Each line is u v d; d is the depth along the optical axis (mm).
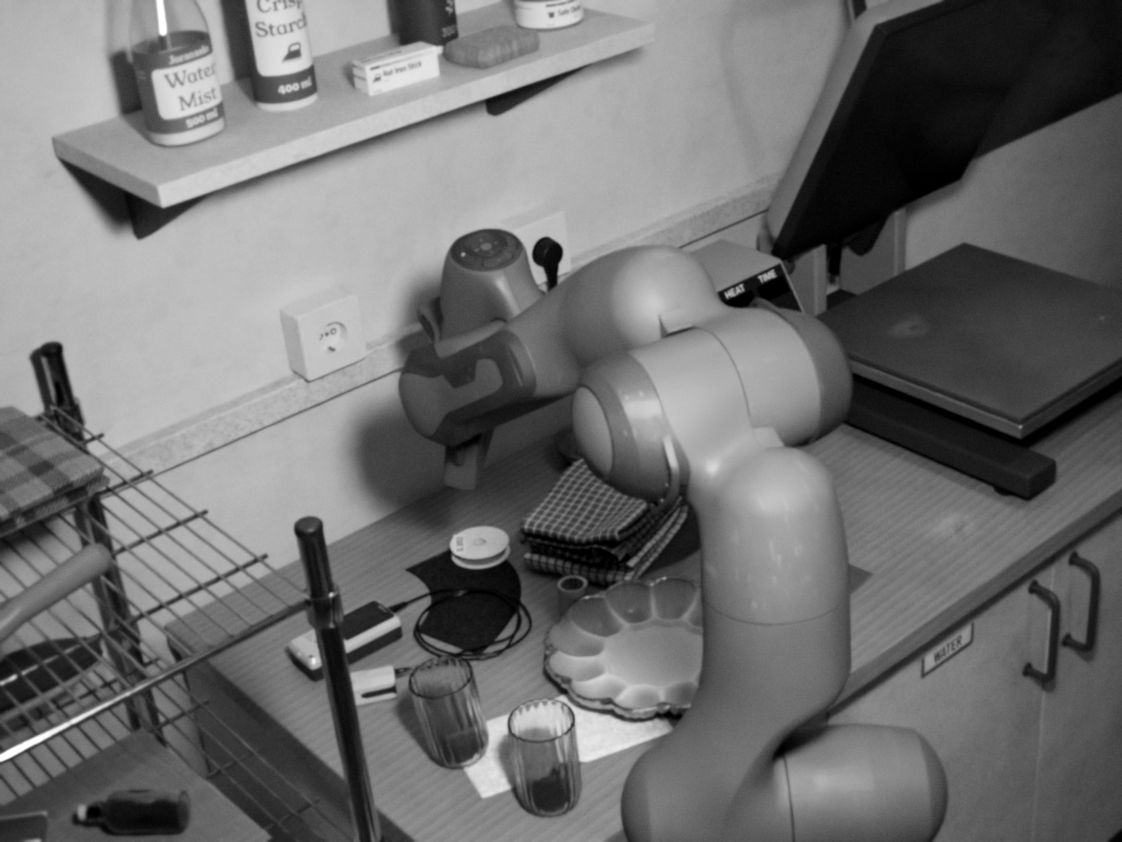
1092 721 2260
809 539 1151
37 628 1345
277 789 1871
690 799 1240
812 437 1243
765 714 1200
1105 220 3043
